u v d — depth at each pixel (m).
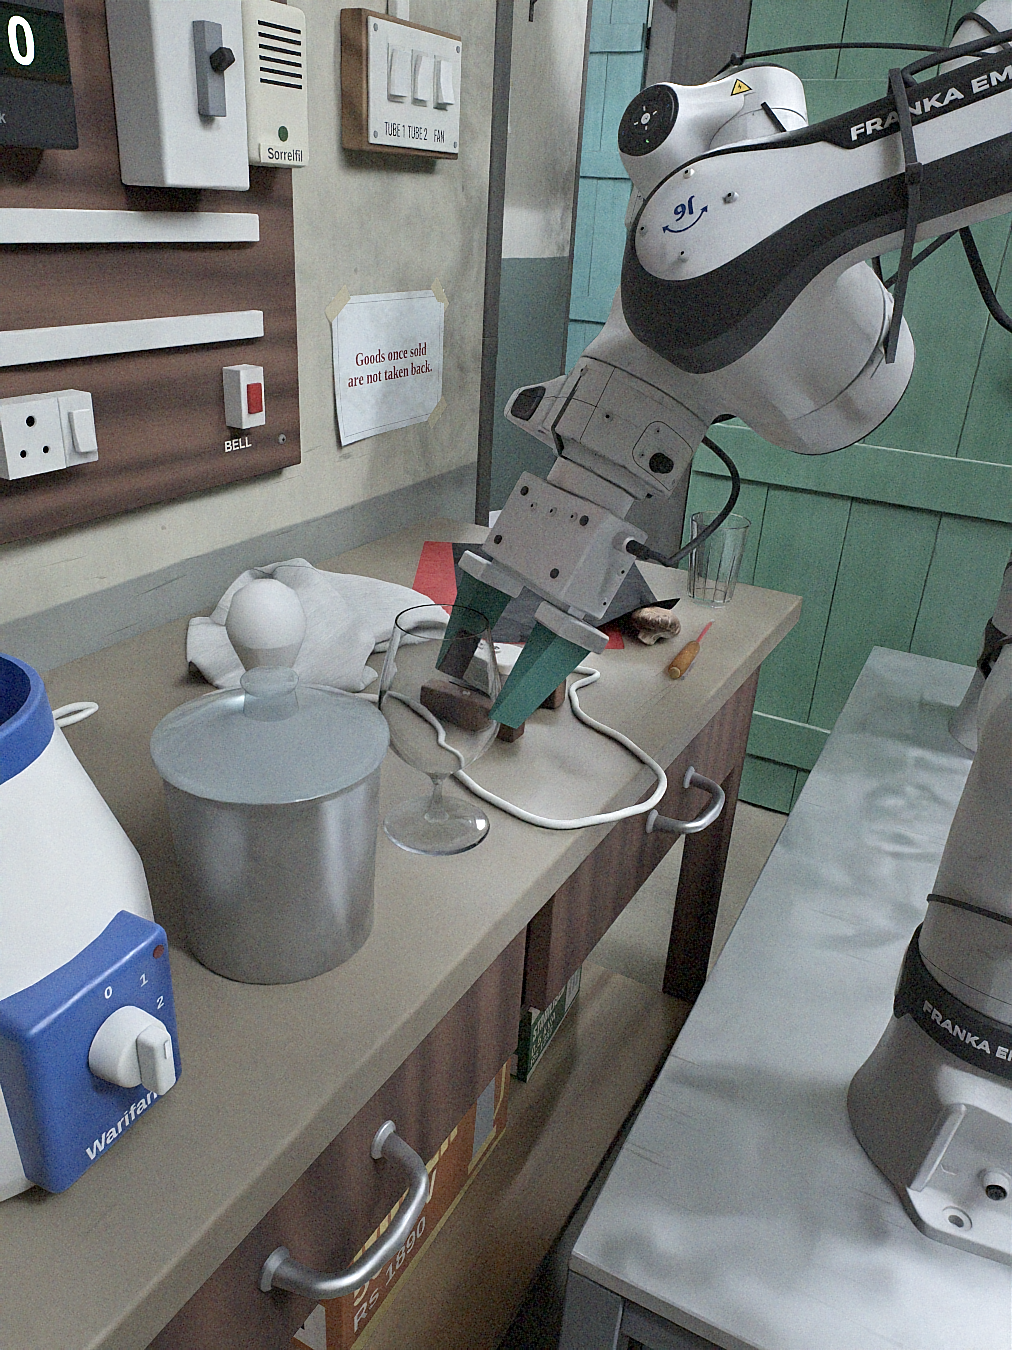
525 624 0.987
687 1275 0.579
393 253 1.105
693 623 1.014
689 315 0.451
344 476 1.131
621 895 0.858
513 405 0.650
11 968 0.372
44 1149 0.381
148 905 0.452
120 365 0.812
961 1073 0.599
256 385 0.913
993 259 1.720
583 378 0.582
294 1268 0.490
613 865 0.816
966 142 0.396
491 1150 1.085
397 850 0.638
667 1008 1.297
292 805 0.474
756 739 2.232
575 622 0.569
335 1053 0.485
